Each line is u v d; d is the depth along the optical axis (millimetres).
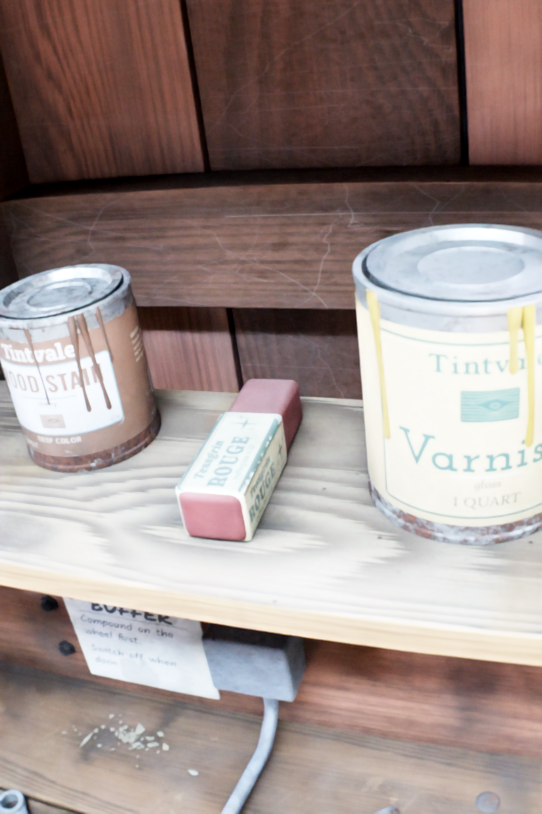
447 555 373
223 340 641
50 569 397
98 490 454
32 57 560
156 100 551
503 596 344
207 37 516
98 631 709
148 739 697
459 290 340
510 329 318
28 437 476
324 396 640
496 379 330
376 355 358
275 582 371
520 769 623
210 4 503
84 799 645
